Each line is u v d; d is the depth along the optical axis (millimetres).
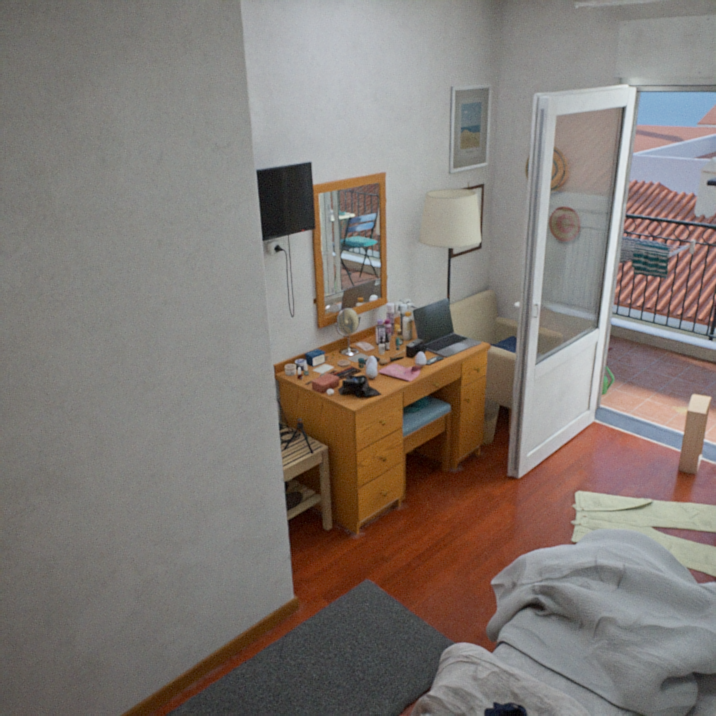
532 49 4117
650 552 2477
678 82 3602
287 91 3226
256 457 2659
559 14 3934
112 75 1877
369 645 2853
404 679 2690
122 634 2429
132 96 1932
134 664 2506
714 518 3587
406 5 3611
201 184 2163
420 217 4162
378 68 3592
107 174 1942
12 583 2076
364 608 3055
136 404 2213
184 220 2155
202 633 2712
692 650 1987
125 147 1957
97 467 2175
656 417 4621
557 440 4225
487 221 4675
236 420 2535
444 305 4033
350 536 3552
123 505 2284
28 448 1996
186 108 2057
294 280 3579
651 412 4688
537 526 3582
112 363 2113
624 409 4739
